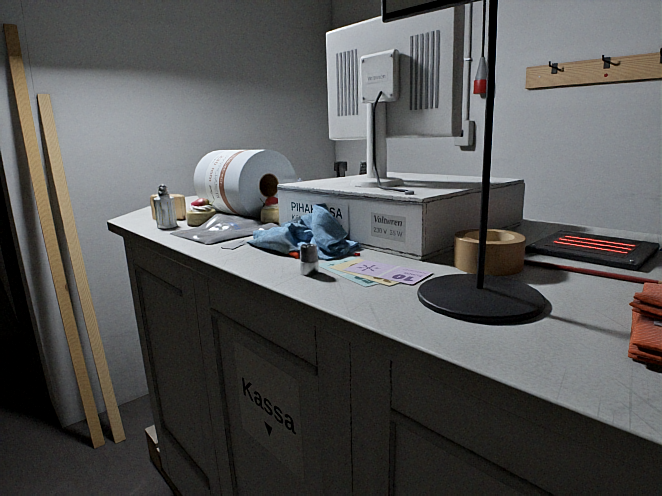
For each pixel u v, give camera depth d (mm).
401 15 535
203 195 1235
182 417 1187
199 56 2044
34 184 1584
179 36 1961
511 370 375
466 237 663
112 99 1812
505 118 1903
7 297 3610
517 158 1899
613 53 1542
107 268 1916
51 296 1773
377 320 490
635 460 290
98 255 1880
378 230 776
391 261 722
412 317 495
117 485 1550
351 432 590
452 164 2152
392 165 2439
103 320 1939
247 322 753
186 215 1092
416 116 830
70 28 1654
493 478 439
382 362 515
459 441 449
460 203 774
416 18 785
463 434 443
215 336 880
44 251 1728
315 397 660
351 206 816
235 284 688
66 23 1641
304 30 2439
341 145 2712
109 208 1880
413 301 543
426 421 479
